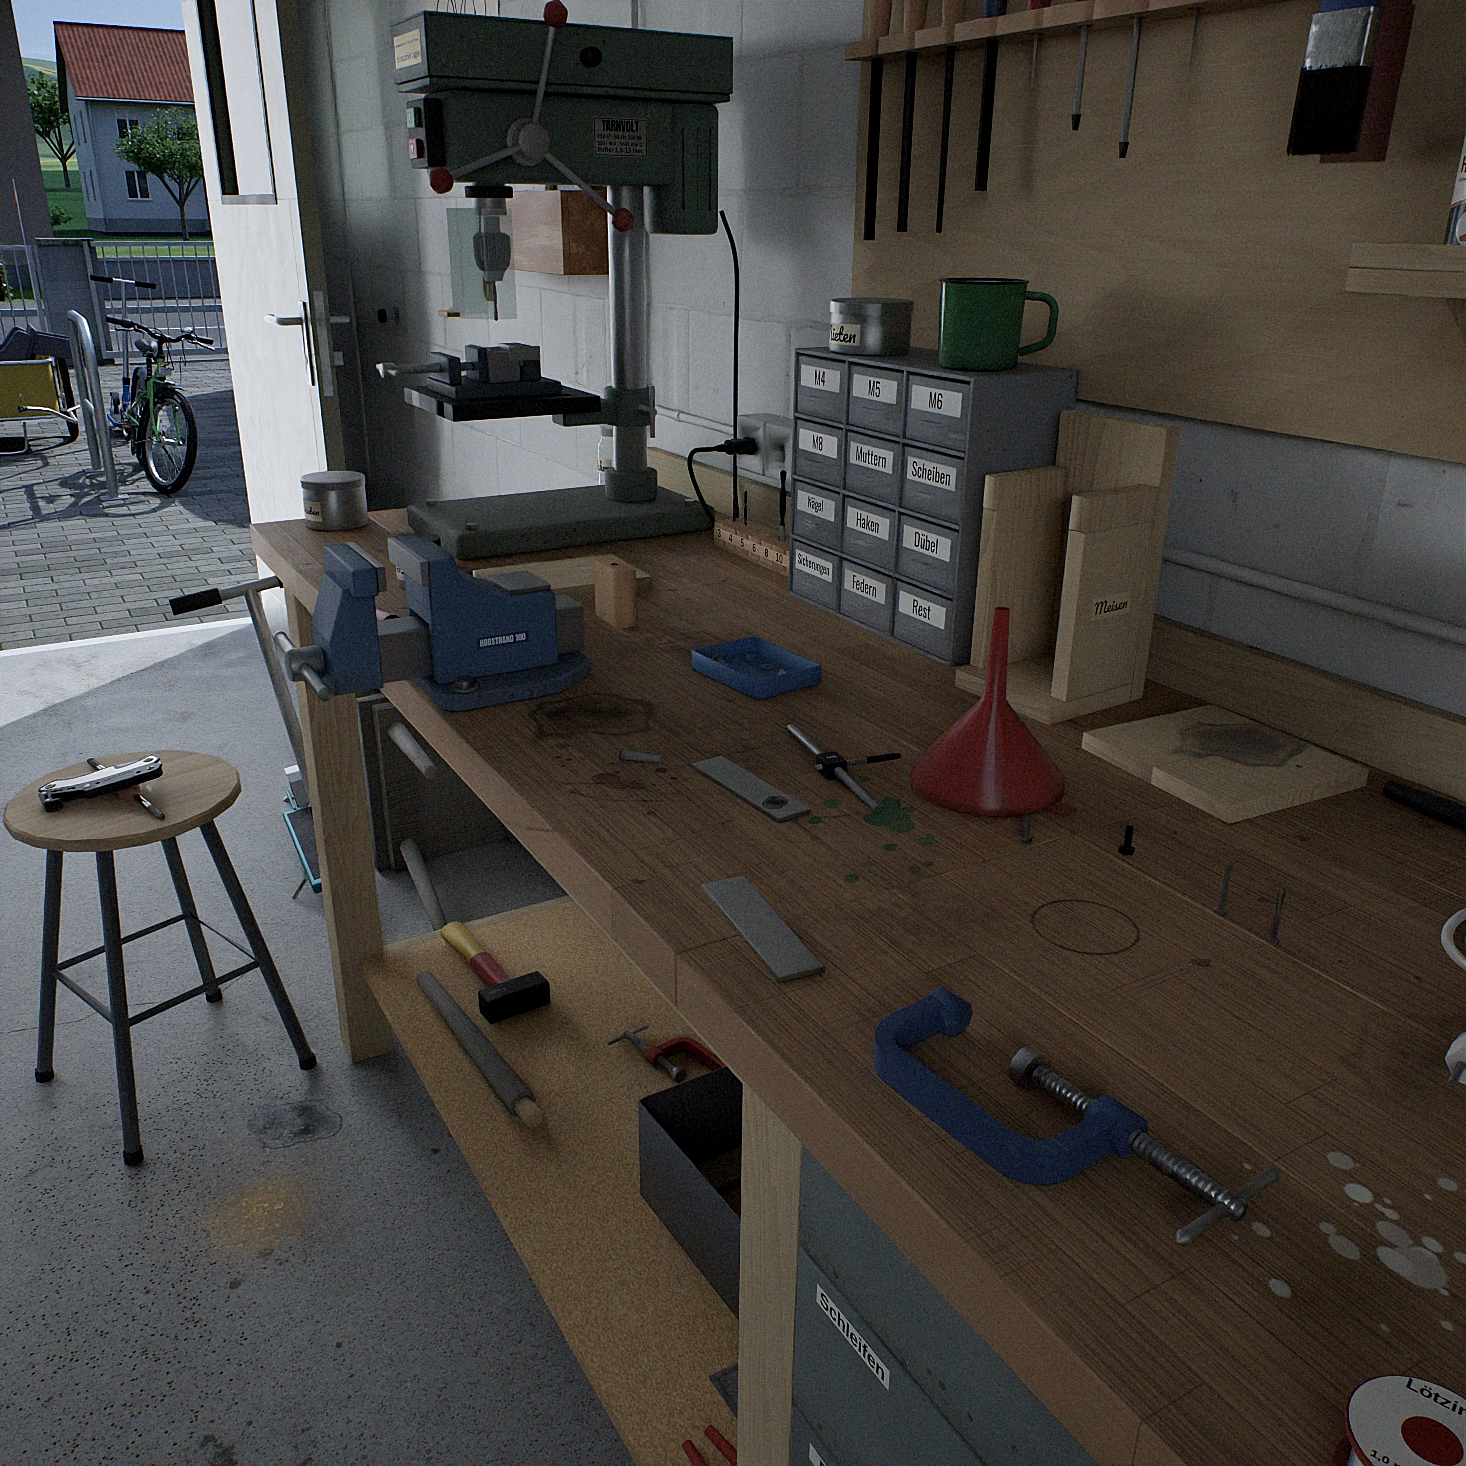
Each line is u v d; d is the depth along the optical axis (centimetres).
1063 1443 55.6
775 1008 71.4
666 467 202.0
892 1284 66.1
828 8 151.3
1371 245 85.0
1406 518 100.8
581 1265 143.1
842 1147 62.9
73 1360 153.1
